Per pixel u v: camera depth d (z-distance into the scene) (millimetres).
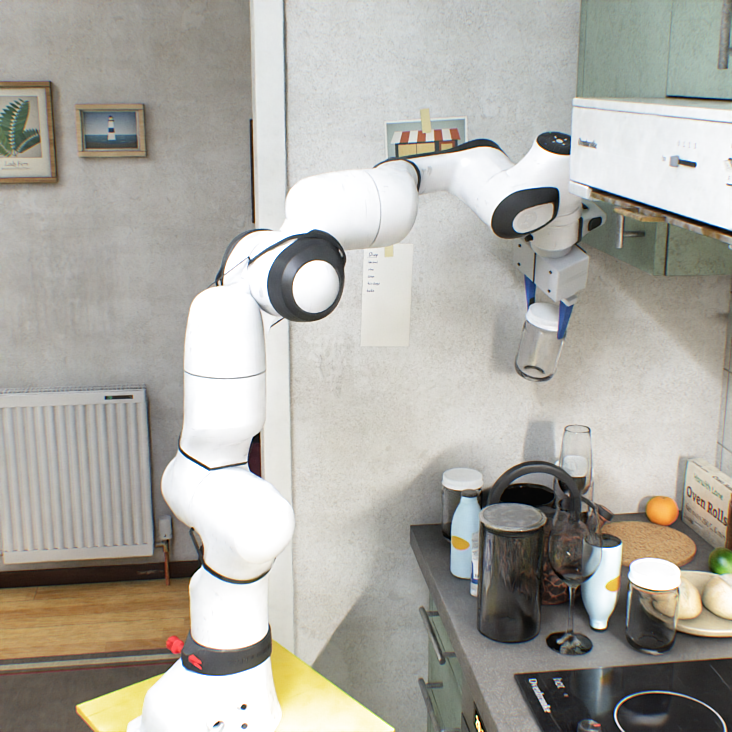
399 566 2118
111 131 3484
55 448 3626
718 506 1973
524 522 1639
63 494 3674
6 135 3444
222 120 3532
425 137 1915
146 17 3422
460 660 1673
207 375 1417
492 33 1888
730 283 2065
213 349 1409
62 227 3547
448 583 1859
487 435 2074
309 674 1709
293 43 1847
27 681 3227
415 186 1535
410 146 1916
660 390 2100
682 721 1457
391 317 1989
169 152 3534
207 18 3447
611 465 2126
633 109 1307
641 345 2071
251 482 1446
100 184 3529
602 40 1792
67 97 3449
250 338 1423
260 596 1515
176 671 1538
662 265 1614
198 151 3546
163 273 3629
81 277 3595
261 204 1887
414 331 2003
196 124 3524
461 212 1959
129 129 3490
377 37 1863
